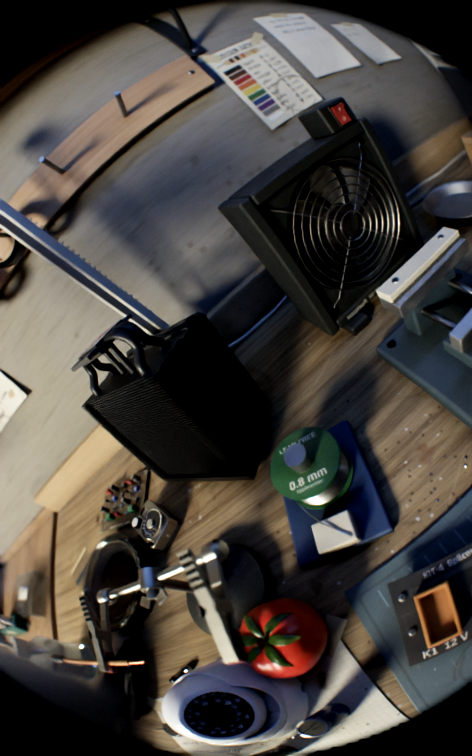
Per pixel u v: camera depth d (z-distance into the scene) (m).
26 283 0.305
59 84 0.179
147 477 0.359
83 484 0.461
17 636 0.326
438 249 0.179
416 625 0.108
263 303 0.401
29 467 0.439
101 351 0.212
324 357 0.297
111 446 0.440
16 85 0.130
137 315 0.329
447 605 0.104
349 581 0.162
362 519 0.177
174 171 0.300
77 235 0.302
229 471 0.275
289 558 0.198
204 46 0.206
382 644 0.118
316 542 0.176
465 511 0.139
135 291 0.364
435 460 0.174
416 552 0.145
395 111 0.311
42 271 0.307
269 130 0.301
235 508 0.256
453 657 0.082
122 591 0.161
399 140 0.344
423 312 0.202
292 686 0.120
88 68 0.179
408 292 0.186
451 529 0.139
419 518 0.159
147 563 0.260
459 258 0.181
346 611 0.149
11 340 0.332
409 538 0.156
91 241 0.312
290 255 0.230
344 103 0.171
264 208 0.209
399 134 0.337
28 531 0.504
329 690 0.112
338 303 0.280
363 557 0.167
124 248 0.331
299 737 0.084
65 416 0.417
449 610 0.101
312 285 0.261
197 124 0.275
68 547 0.387
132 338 0.208
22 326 0.329
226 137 0.294
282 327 0.371
